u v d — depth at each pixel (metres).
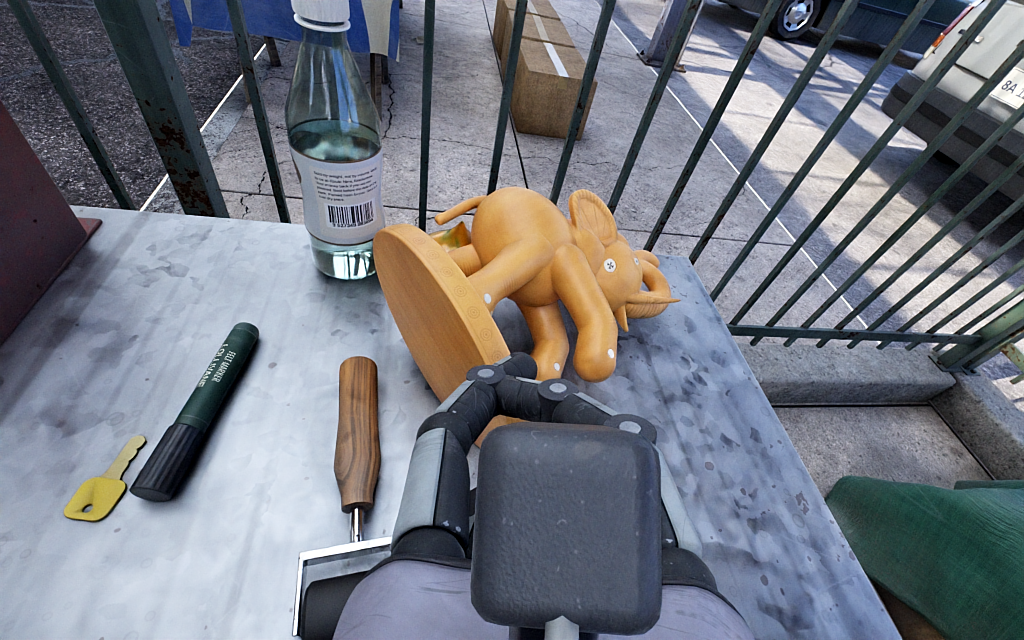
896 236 1.064
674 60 0.694
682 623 0.083
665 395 0.391
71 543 0.237
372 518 0.276
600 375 0.309
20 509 0.243
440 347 0.296
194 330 0.338
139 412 0.290
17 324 0.311
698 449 0.360
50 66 0.596
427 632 0.082
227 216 0.810
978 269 1.209
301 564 0.233
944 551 0.974
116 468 0.263
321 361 0.343
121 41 0.566
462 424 0.151
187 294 0.358
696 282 0.513
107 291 0.345
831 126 0.827
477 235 0.343
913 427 1.543
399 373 0.350
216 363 0.304
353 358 0.320
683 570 0.099
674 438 0.362
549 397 0.164
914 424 1.554
